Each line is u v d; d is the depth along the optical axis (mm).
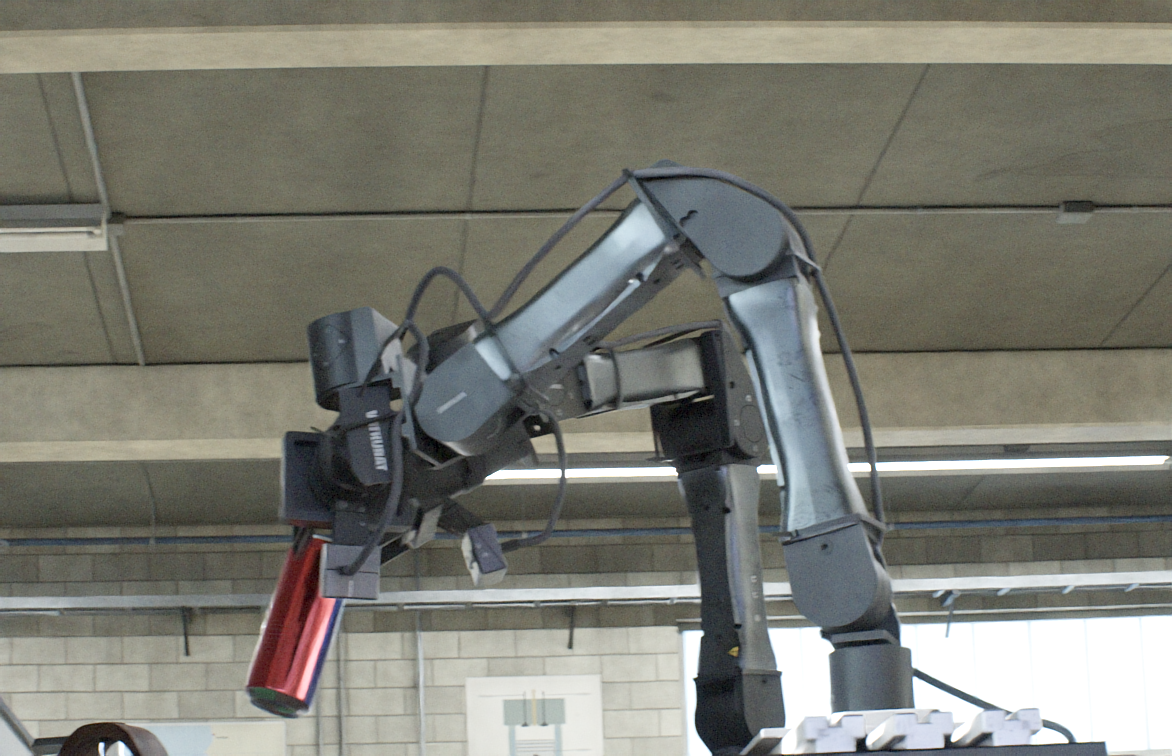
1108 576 13641
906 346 11152
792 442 2207
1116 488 13687
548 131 8718
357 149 8803
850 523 2178
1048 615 13925
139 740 2627
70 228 9138
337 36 7096
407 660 13567
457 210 9395
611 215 9435
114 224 9258
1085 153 9069
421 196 9248
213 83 8222
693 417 2826
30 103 8304
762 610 2804
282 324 10557
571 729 13539
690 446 2827
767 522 13855
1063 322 10911
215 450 11030
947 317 10789
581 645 13645
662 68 8252
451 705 13530
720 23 7132
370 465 2298
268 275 9984
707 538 2810
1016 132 8863
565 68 8225
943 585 13573
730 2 7143
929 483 13418
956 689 2188
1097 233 9866
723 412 2799
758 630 2791
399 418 2301
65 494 13005
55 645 13459
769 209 2237
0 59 7132
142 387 10946
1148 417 11208
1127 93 8560
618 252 2280
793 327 2227
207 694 13457
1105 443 12712
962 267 10192
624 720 13572
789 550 2187
